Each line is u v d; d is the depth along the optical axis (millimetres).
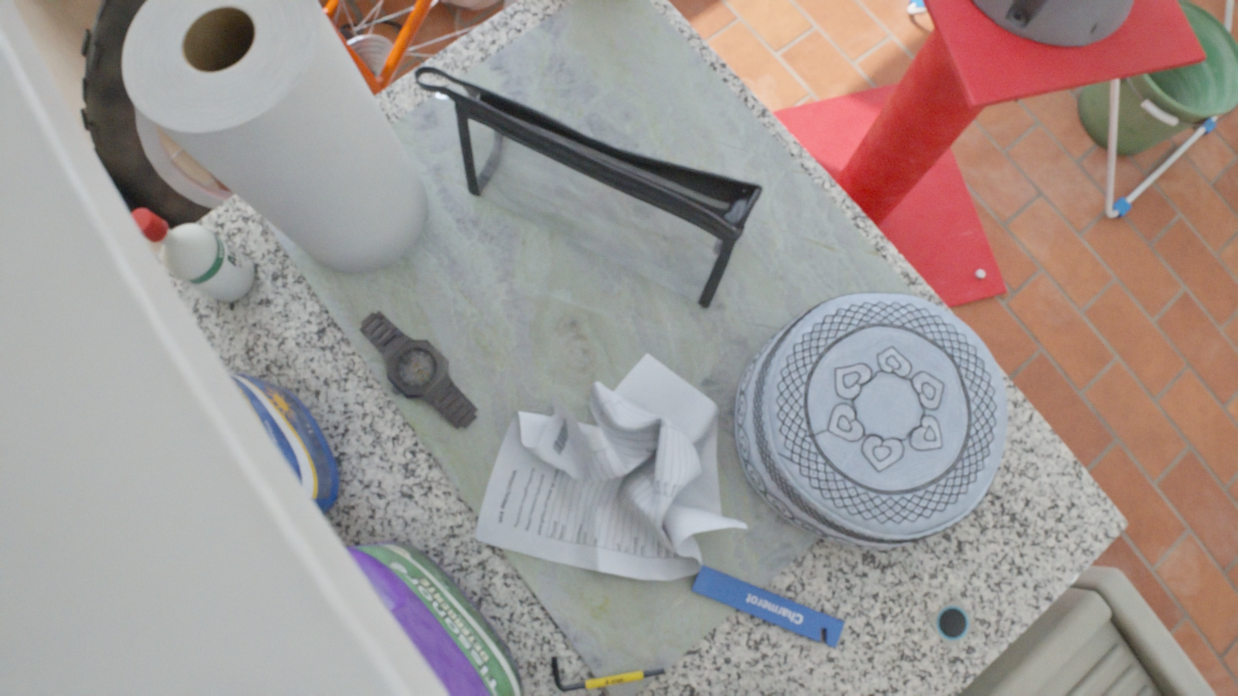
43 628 111
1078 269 1542
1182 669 580
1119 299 1529
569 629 525
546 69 619
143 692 109
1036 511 549
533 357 567
